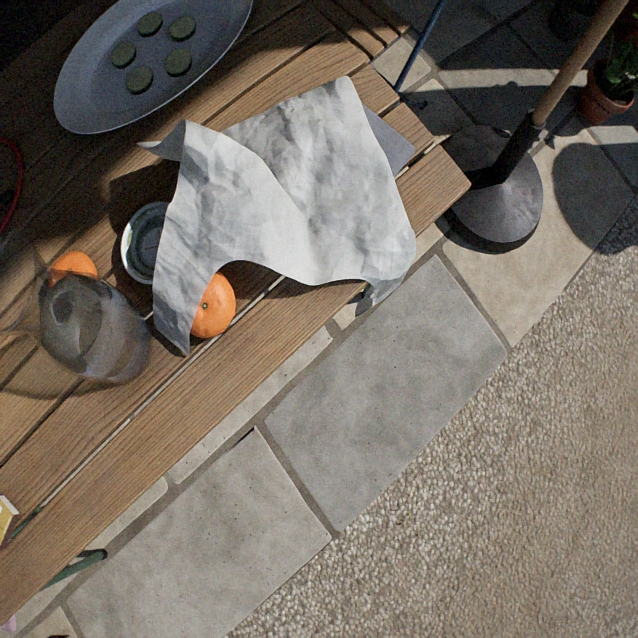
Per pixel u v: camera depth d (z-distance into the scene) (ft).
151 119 1.846
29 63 1.919
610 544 3.722
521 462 3.887
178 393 1.603
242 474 3.786
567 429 3.963
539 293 4.242
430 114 4.627
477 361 4.073
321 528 3.715
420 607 3.585
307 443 3.868
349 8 3.070
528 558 3.694
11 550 1.428
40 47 1.942
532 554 3.702
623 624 3.542
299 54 1.972
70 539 1.460
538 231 4.387
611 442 3.945
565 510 3.794
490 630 3.540
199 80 1.896
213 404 1.601
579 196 4.508
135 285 1.683
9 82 1.892
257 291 1.696
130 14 1.921
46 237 1.713
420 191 1.811
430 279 4.224
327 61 1.938
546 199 4.475
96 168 1.788
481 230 4.163
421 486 3.823
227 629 3.479
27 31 4.802
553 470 3.875
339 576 3.629
